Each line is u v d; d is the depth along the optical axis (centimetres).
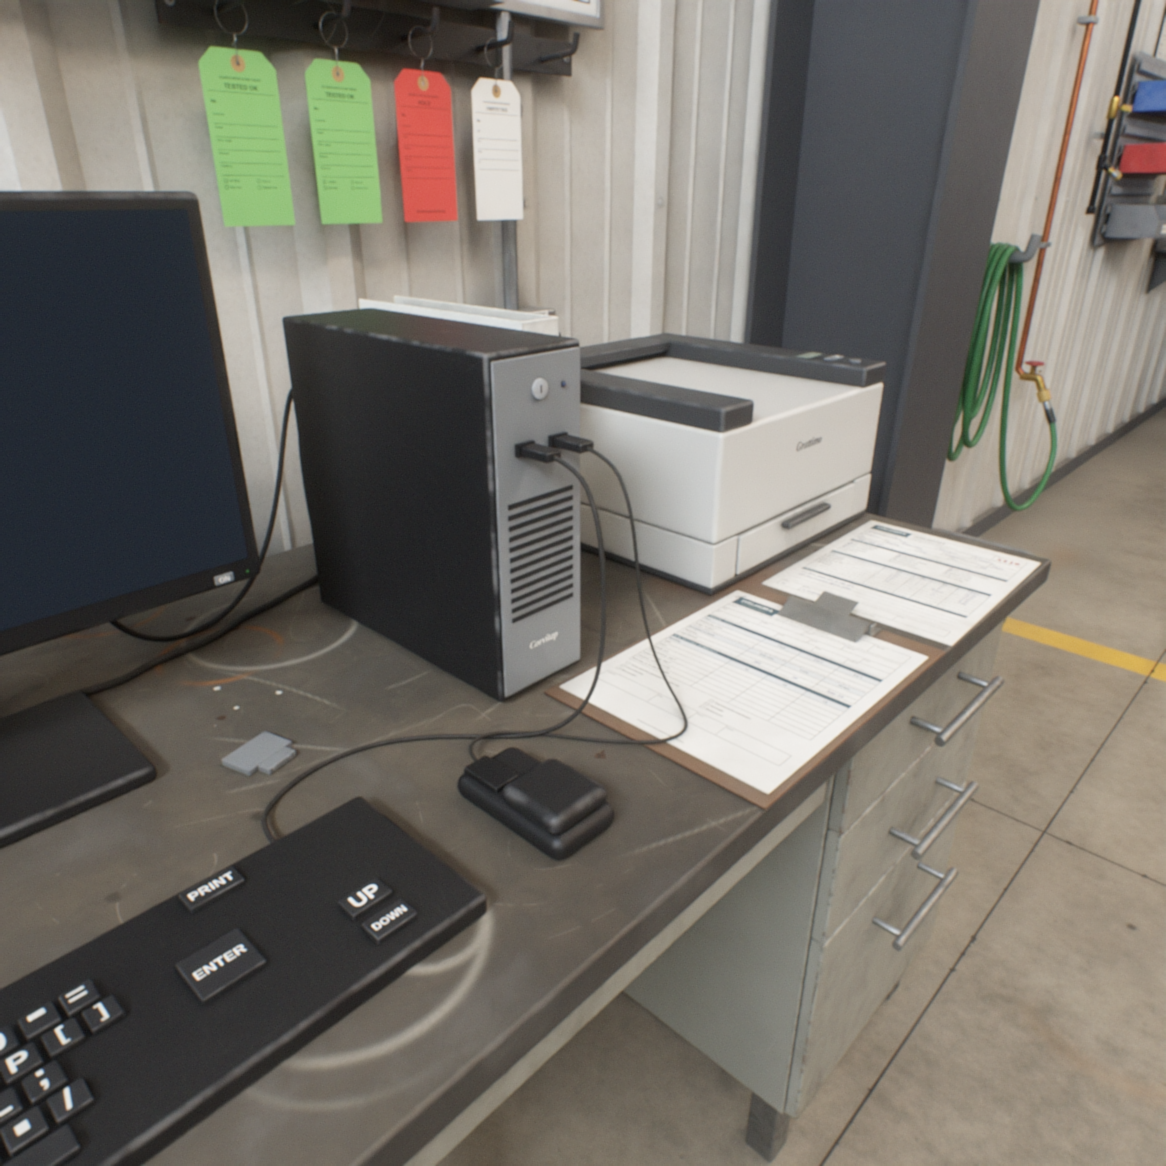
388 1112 41.3
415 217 103.0
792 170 162.1
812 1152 113.0
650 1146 113.6
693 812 61.3
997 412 297.9
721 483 88.4
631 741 68.4
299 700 74.7
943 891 107.3
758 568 99.4
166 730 70.5
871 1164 111.6
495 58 108.3
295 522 110.6
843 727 70.4
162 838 58.7
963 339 160.8
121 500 64.0
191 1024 43.8
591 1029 129.5
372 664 80.4
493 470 64.7
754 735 69.3
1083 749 195.1
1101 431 418.8
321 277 102.1
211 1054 42.3
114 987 45.8
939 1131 115.6
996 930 147.1
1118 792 181.1
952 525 297.9
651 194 138.9
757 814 61.2
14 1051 42.3
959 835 168.8
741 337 169.6
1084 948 143.6
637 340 123.6
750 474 92.1
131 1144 38.3
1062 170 260.4
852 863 91.0
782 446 95.3
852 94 152.6
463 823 60.2
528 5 108.4
